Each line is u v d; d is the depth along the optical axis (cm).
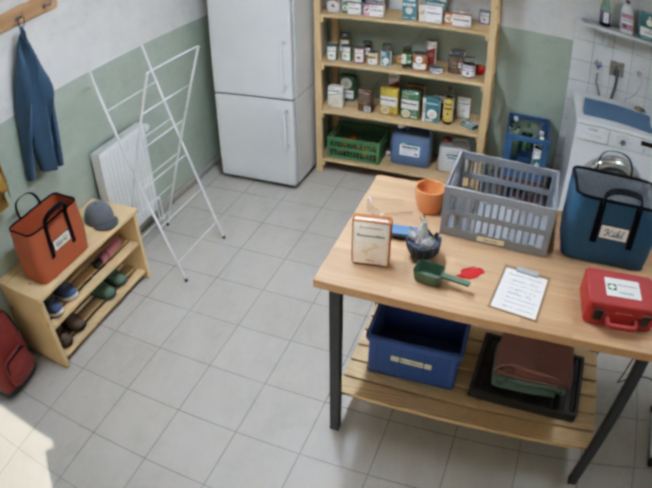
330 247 337.7
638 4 287.1
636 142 284.5
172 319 286.7
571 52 329.8
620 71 319.9
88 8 256.8
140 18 301.1
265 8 322.7
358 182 401.8
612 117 298.1
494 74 352.8
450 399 215.1
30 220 238.6
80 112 274.7
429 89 386.2
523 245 186.8
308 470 212.8
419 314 237.7
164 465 212.7
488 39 314.1
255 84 356.2
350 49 361.3
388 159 405.3
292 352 267.7
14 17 206.0
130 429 227.2
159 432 226.9
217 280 313.1
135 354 265.3
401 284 176.2
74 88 265.3
